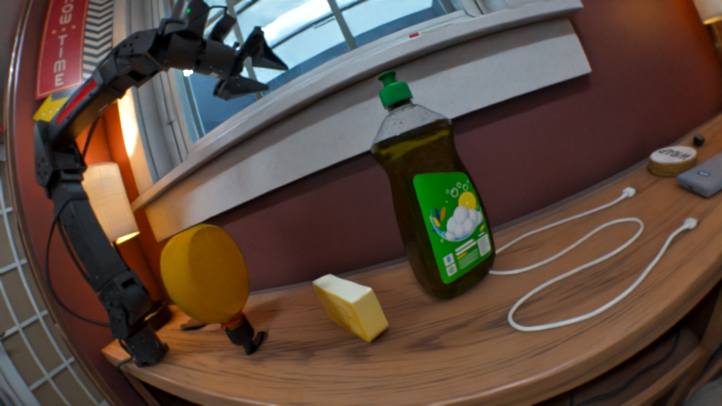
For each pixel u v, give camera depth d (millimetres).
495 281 230
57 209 221
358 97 344
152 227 510
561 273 183
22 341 399
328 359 214
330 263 426
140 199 468
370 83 336
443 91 316
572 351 106
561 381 101
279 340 274
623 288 117
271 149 389
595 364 93
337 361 208
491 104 304
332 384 178
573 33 243
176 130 526
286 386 188
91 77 232
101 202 371
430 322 217
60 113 218
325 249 423
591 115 277
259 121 357
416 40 286
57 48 317
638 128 249
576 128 289
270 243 447
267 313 360
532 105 303
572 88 278
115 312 239
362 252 408
